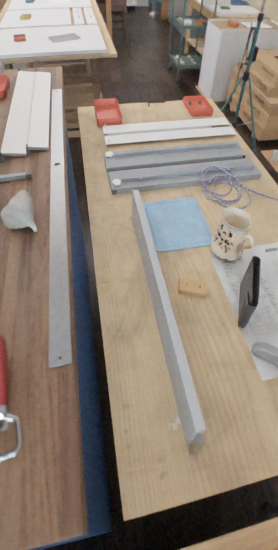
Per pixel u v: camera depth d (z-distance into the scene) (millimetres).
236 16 3025
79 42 1872
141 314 590
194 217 766
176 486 419
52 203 566
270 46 2847
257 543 366
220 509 1034
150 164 892
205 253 696
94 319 1489
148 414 477
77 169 2280
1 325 409
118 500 1043
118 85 3318
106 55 1812
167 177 849
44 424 335
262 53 2598
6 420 328
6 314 420
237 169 882
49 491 297
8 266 473
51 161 654
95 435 780
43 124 743
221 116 1138
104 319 581
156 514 1021
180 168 879
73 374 371
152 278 571
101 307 598
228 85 3046
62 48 1789
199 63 3415
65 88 2091
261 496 1059
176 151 937
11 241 507
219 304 610
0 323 411
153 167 878
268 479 1092
